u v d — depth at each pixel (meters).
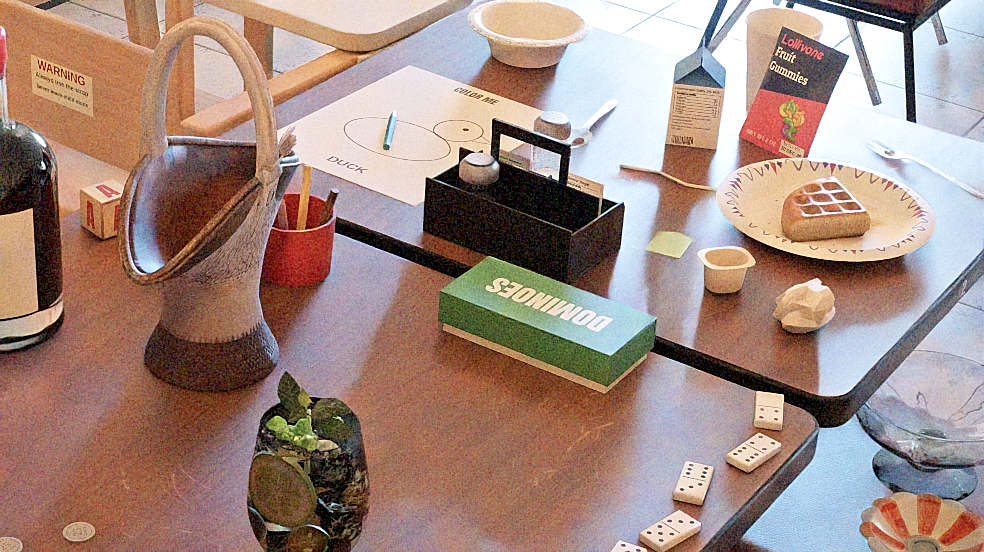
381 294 1.858
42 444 1.613
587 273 1.918
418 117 2.199
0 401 1.663
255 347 1.712
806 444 1.689
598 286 1.897
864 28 4.518
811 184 2.049
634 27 4.437
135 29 2.713
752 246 1.987
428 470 1.617
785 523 2.066
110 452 1.610
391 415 1.683
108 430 1.637
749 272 1.940
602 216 1.906
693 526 1.560
